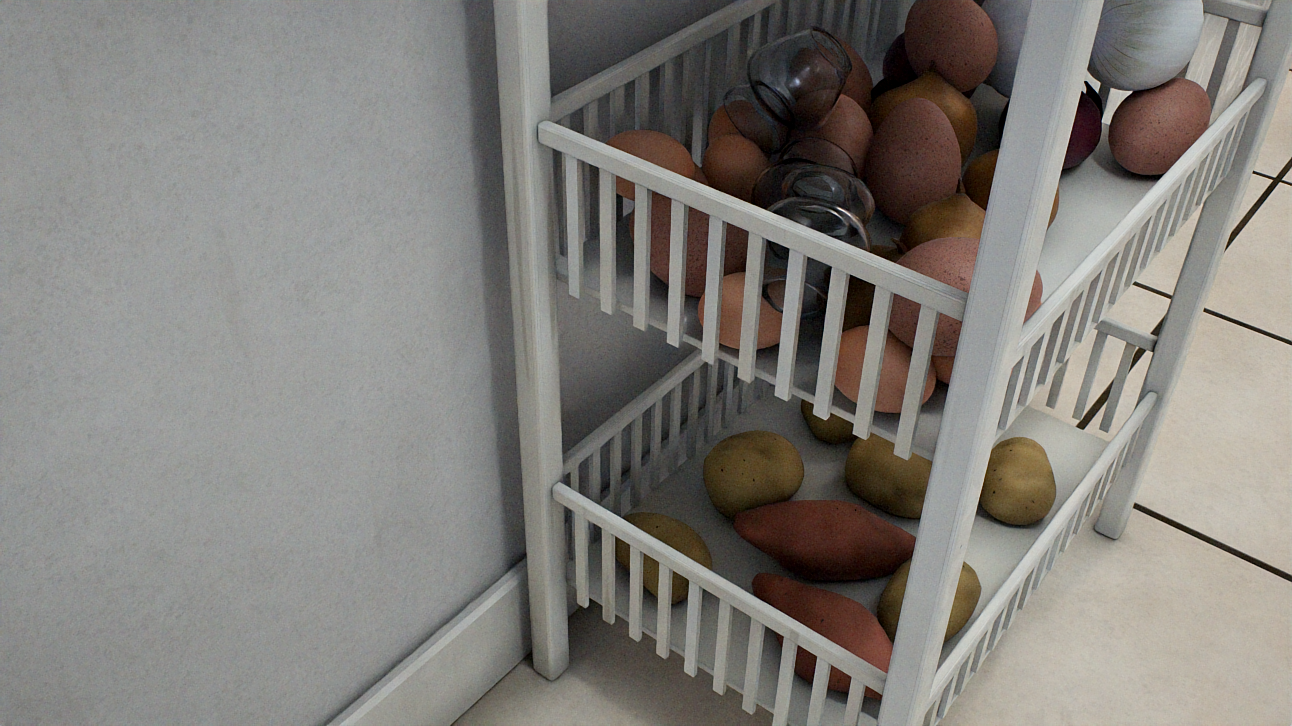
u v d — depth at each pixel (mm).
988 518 985
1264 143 1684
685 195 640
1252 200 1568
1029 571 864
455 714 939
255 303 638
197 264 599
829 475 1019
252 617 733
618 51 795
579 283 731
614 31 784
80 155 527
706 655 876
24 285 531
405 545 826
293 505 722
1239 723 962
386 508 794
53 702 637
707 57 815
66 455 583
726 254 709
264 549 718
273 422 682
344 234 668
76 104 517
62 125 516
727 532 967
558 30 741
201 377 629
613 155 660
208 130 573
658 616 851
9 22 481
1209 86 875
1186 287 948
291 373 678
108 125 532
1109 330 1016
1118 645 1018
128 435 607
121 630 654
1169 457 1195
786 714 816
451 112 696
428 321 753
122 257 564
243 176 600
